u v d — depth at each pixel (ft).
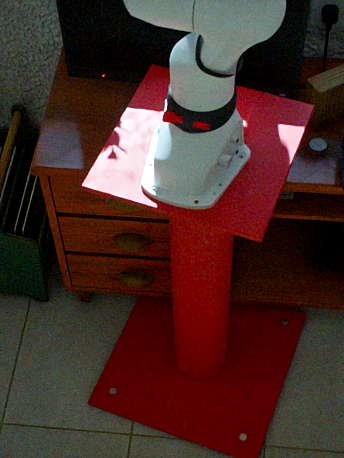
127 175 5.055
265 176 5.027
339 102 6.118
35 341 7.536
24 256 7.203
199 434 6.939
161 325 7.557
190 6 4.169
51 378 7.316
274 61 5.879
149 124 5.299
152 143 5.162
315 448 6.890
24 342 7.532
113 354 7.394
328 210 6.394
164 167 4.840
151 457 6.874
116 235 6.735
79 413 7.116
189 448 6.913
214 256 5.792
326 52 6.504
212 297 6.207
